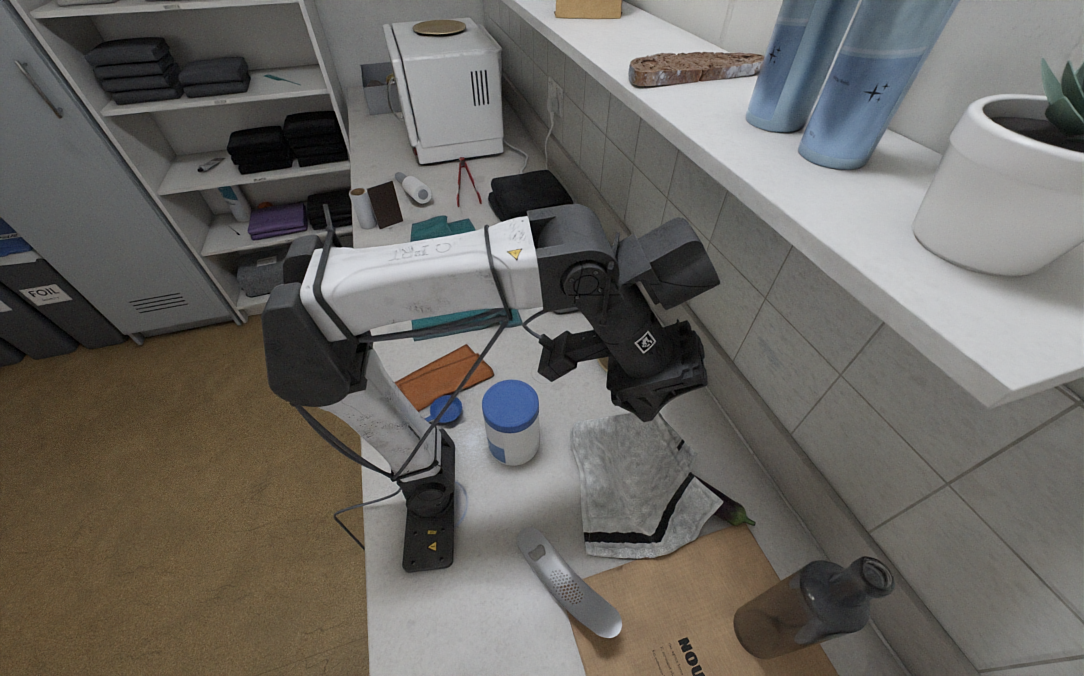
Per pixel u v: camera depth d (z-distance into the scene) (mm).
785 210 331
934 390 444
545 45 1279
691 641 557
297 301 317
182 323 2096
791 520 663
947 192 273
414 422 509
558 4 727
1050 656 399
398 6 1806
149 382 1977
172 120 1840
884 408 502
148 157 1716
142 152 1685
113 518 1566
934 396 446
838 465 585
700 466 722
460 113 1341
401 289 338
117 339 2112
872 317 491
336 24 1786
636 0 799
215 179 1785
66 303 1913
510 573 614
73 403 1900
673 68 520
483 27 1873
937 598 492
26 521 1559
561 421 781
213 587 1417
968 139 254
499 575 612
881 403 504
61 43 1391
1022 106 275
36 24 1307
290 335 328
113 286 1875
